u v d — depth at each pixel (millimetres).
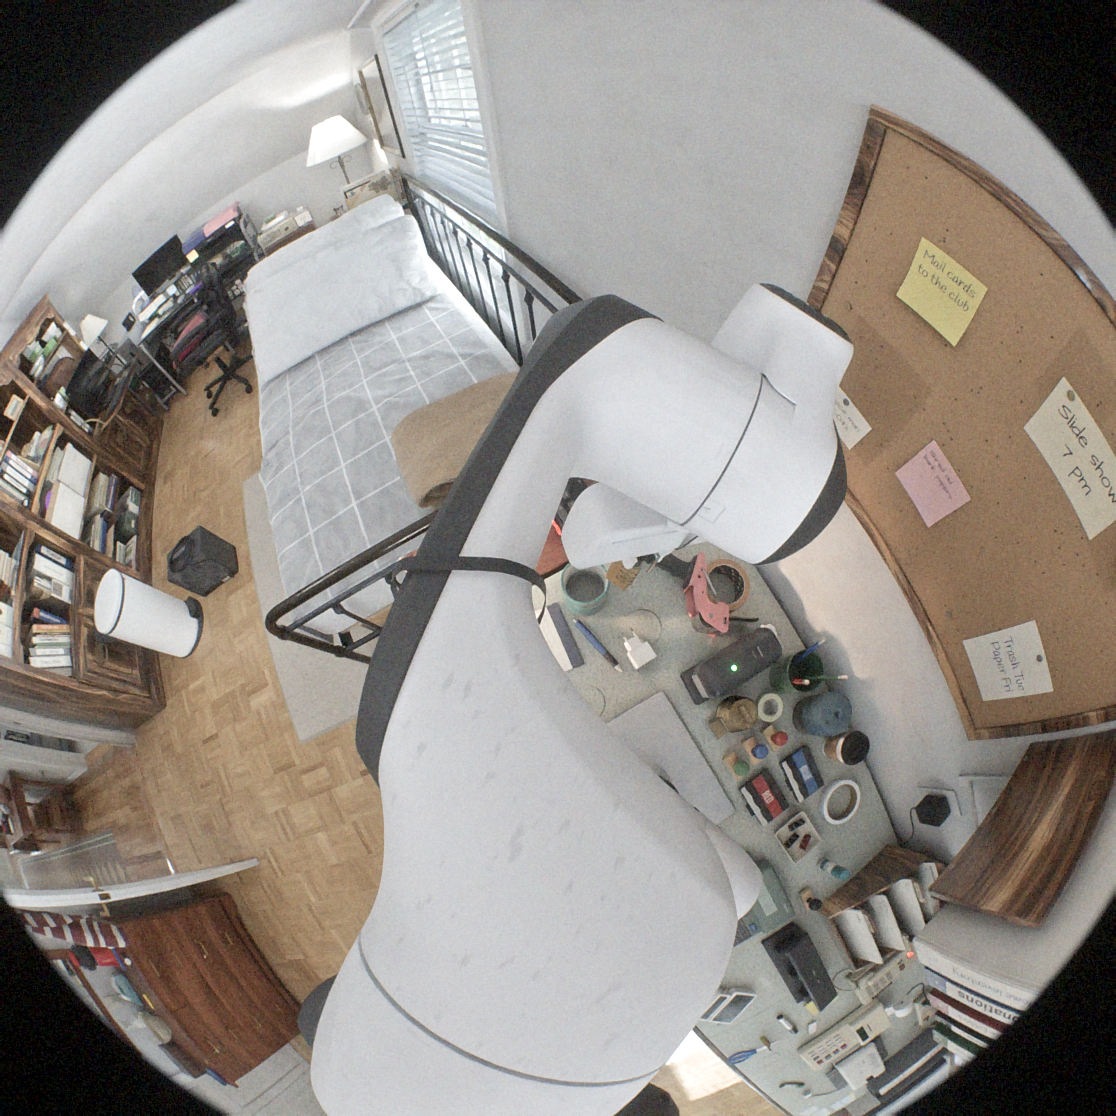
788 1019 419
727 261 453
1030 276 98
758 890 308
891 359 309
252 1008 634
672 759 697
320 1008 93
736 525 190
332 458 1221
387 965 61
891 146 130
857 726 676
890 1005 340
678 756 698
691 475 183
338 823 1332
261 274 1279
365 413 1274
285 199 2085
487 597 115
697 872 77
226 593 1705
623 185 506
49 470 996
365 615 1221
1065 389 120
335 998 57
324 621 1112
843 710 600
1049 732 199
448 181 1199
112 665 1193
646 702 736
